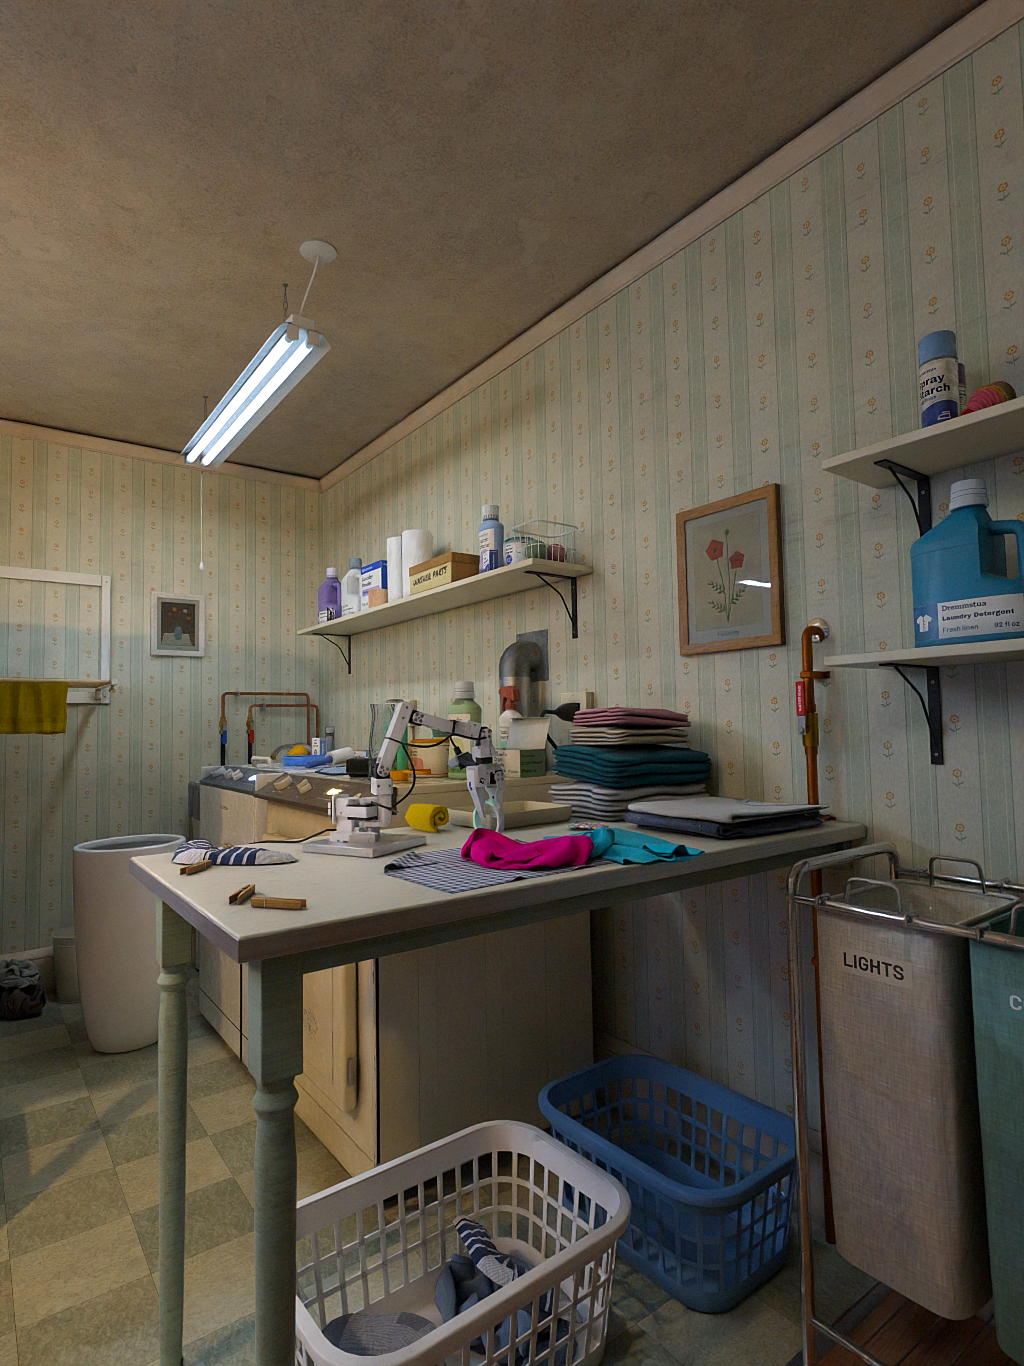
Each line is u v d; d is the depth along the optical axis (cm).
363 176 179.8
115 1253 155.1
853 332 159.4
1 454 312.8
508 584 240.3
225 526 366.7
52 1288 145.7
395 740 134.5
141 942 250.8
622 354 216.1
